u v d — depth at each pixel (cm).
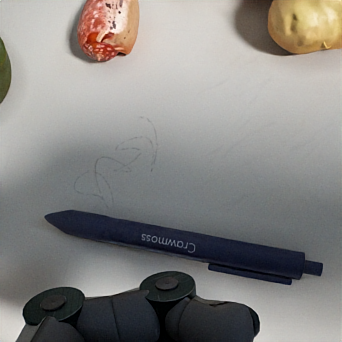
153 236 13.7
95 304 7.0
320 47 12.1
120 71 15.3
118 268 15.4
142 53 15.1
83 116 15.7
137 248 14.2
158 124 14.9
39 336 5.8
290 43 12.1
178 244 13.4
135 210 15.2
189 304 7.1
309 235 13.7
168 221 14.9
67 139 15.9
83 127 15.7
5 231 16.8
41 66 16.2
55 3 16.1
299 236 13.8
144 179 15.1
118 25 13.1
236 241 13.4
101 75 15.5
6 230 16.8
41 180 16.2
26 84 16.4
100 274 15.6
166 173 14.9
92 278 15.7
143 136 15.1
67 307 6.9
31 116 16.4
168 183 14.9
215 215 14.5
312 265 12.8
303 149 13.7
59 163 16.0
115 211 15.4
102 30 12.9
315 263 12.9
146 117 15.0
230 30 14.2
